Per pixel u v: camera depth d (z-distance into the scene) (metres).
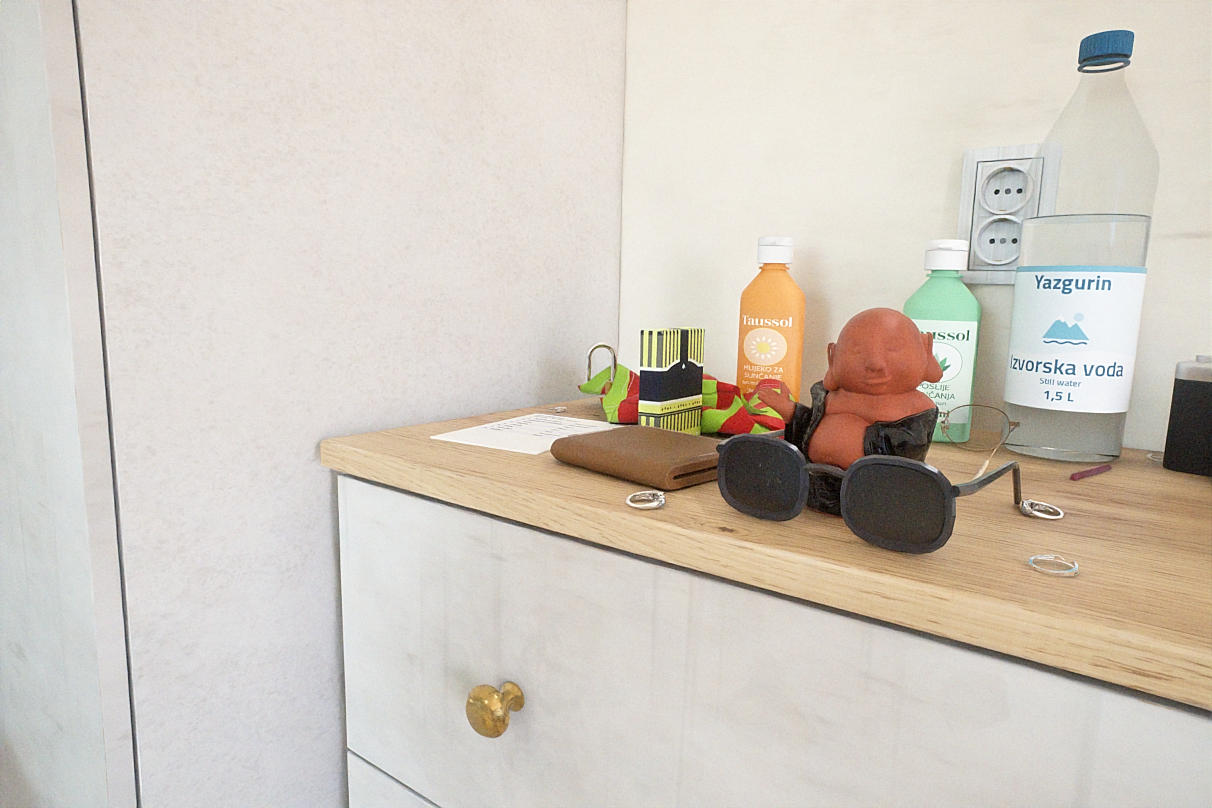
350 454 0.564
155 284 0.517
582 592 0.449
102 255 0.489
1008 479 0.516
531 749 0.490
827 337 0.799
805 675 0.367
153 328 0.519
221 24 0.533
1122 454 0.612
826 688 0.361
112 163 0.488
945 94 0.704
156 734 0.551
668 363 0.596
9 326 0.574
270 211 0.577
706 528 0.392
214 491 0.566
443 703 0.541
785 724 0.376
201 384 0.549
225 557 0.578
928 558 0.354
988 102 0.683
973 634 0.311
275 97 0.570
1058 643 0.292
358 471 0.560
